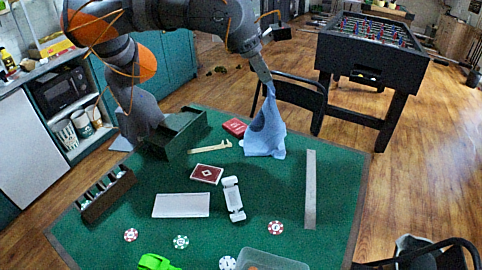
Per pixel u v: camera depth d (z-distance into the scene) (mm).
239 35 514
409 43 1469
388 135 1604
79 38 484
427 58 1120
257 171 705
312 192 632
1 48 1255
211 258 499
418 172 1567
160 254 505
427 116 2164
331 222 554
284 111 2280
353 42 1324
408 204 1357
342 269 458
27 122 1272
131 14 469
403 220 1270
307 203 605
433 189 1424
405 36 1662
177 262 490
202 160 750
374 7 3647
